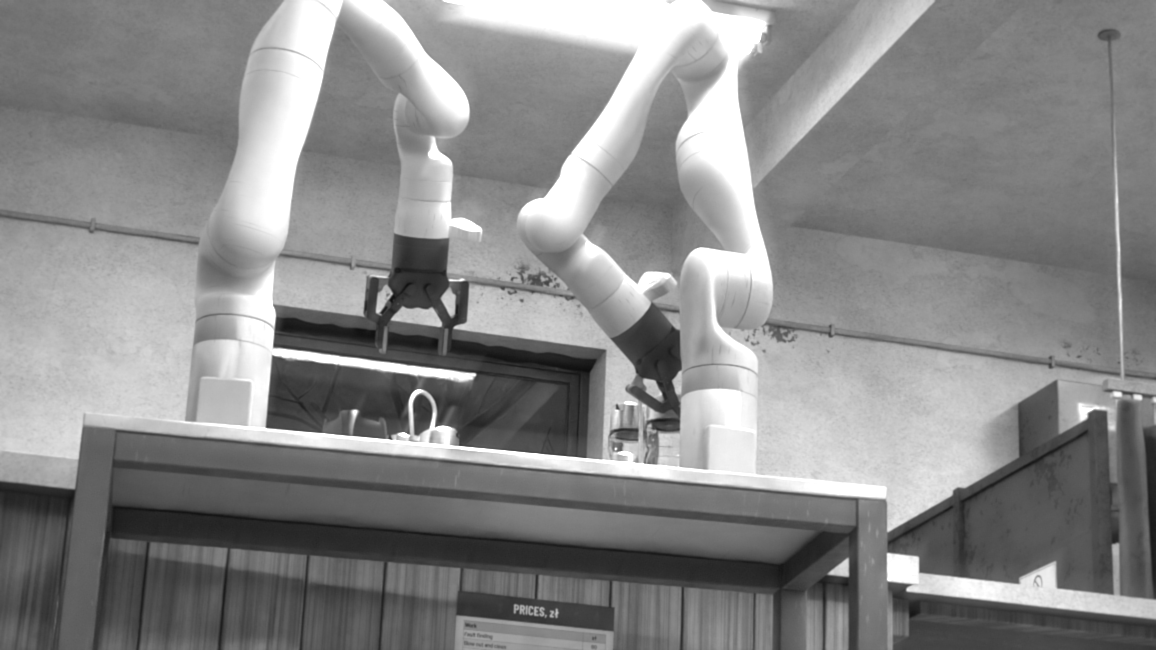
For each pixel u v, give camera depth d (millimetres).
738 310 2819
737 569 2893
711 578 2883
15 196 6724
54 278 6682
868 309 7425
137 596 2855
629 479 2567
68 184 6782
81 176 6801
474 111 6715
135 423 2477
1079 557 5710
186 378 6703
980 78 6382
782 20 6106
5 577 2817
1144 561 5546
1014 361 7522
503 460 2543
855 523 2601
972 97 6497
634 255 7244
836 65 6088
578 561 2857
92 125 6859
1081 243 7480
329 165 7039
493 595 2985
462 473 2531
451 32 6247
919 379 7400
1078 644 3438
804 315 7352
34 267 6675
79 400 6592
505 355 7162
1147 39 6125
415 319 6965
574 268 3067
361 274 6960
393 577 2956
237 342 2665
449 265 7052
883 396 7344
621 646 3018
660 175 7098
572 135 6846
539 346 7114
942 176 7021
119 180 6831
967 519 6354
